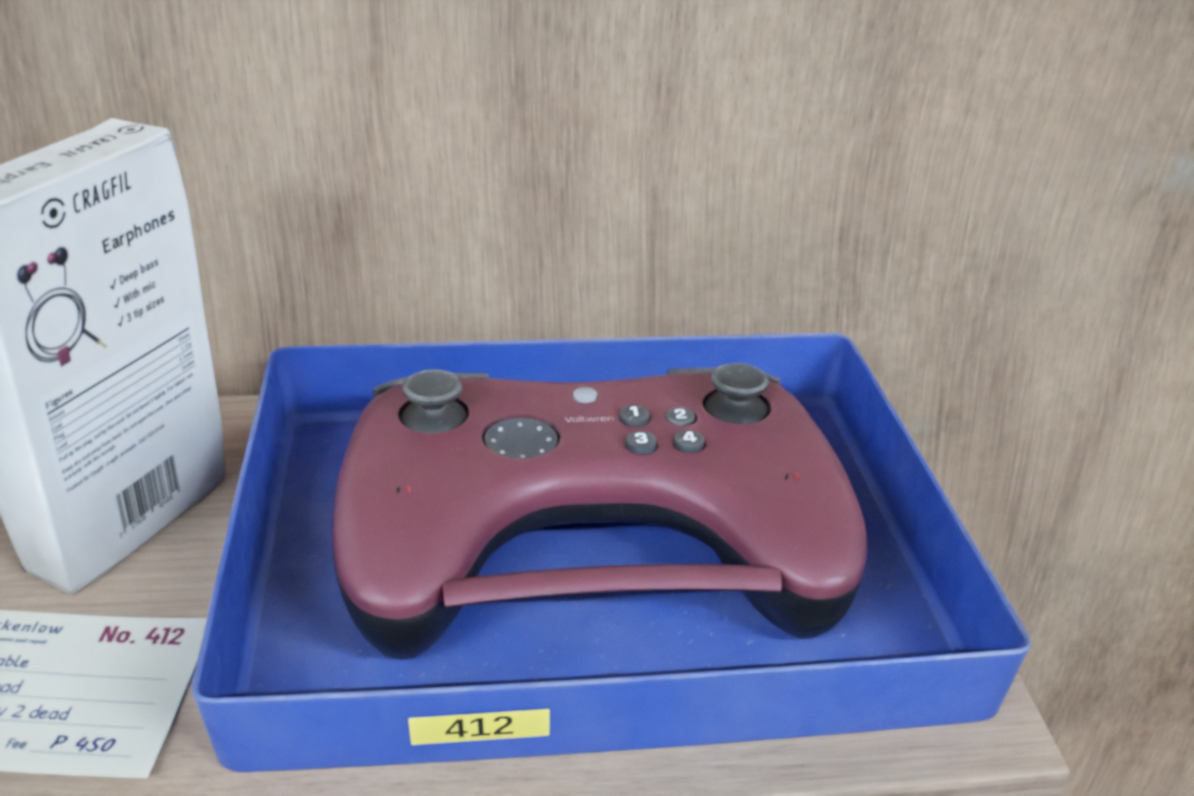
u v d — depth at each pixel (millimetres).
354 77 381
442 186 405
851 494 340
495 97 390
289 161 394
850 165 417
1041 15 394
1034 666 573
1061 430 493
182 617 334
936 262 442
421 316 432
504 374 425
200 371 363
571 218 417
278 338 430
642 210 418
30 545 334
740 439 358
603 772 294
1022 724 312
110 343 325
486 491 331
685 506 341
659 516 348
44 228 293
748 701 291
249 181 397
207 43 370
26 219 287
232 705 270
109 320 322
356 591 302
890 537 377
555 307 436
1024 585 541
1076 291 456
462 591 303
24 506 323
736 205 421
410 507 322
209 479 383
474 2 373
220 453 384
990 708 306
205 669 281
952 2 388
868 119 408
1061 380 479
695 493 339
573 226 419
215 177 395
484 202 410
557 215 416
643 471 345
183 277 345
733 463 347
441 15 374
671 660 326
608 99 395
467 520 321
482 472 338
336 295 424
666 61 390
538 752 294
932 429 485
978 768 298
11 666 313
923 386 473
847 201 425
